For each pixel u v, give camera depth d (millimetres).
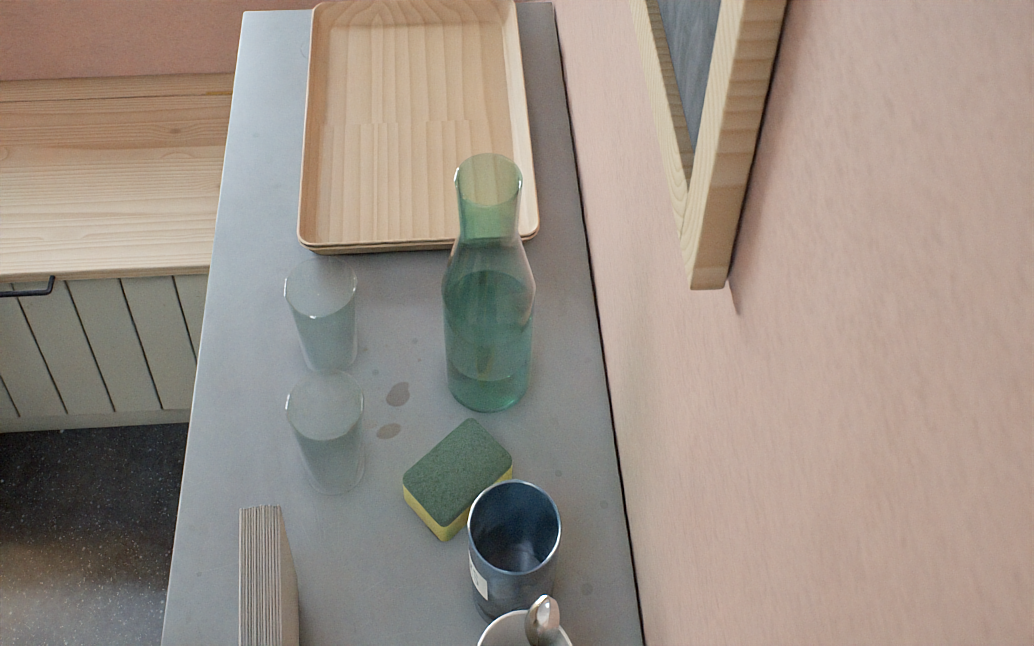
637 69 908
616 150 1032
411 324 1171
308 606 978
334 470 1062
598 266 1181
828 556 488
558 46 1458
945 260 363
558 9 1471
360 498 1044
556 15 1498
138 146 1992
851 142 442
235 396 1111
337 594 986
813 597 510
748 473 614
